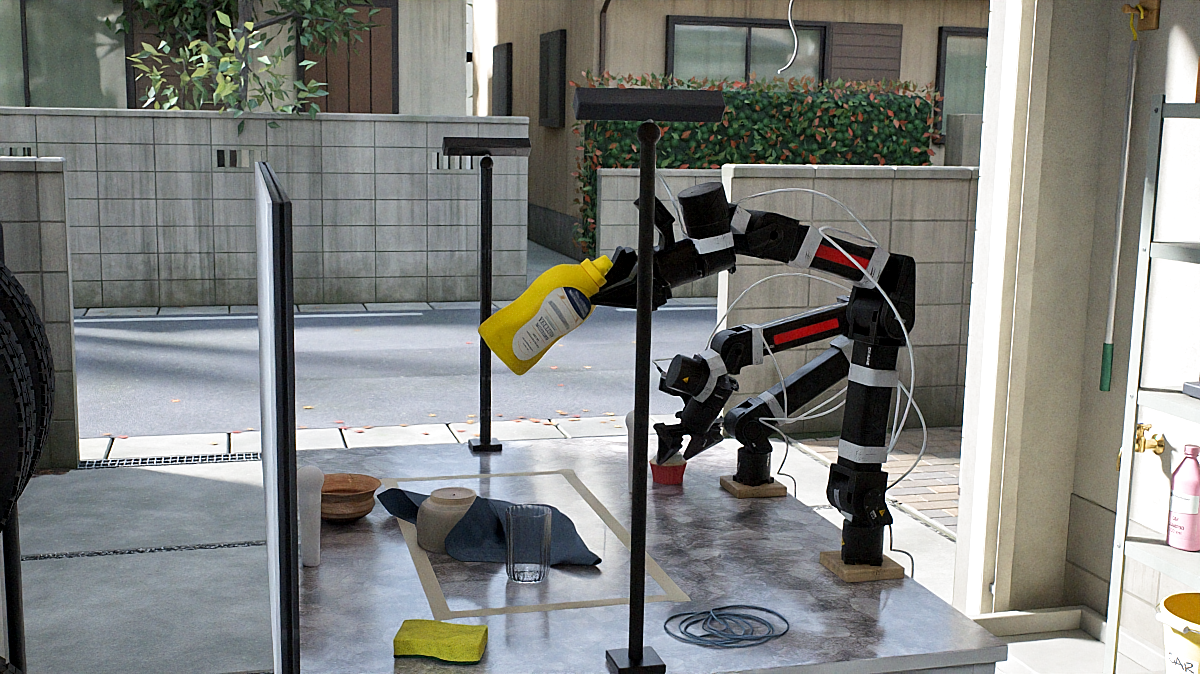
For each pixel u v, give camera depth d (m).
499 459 2.573
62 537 4.525
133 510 4.846
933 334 6.351
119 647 3.608
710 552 2.042
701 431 2.362
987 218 3.729
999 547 3.720
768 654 1.655
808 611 1.803
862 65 14.097
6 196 5.177
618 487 2.393
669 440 2.335
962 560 3.902
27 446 1.707
